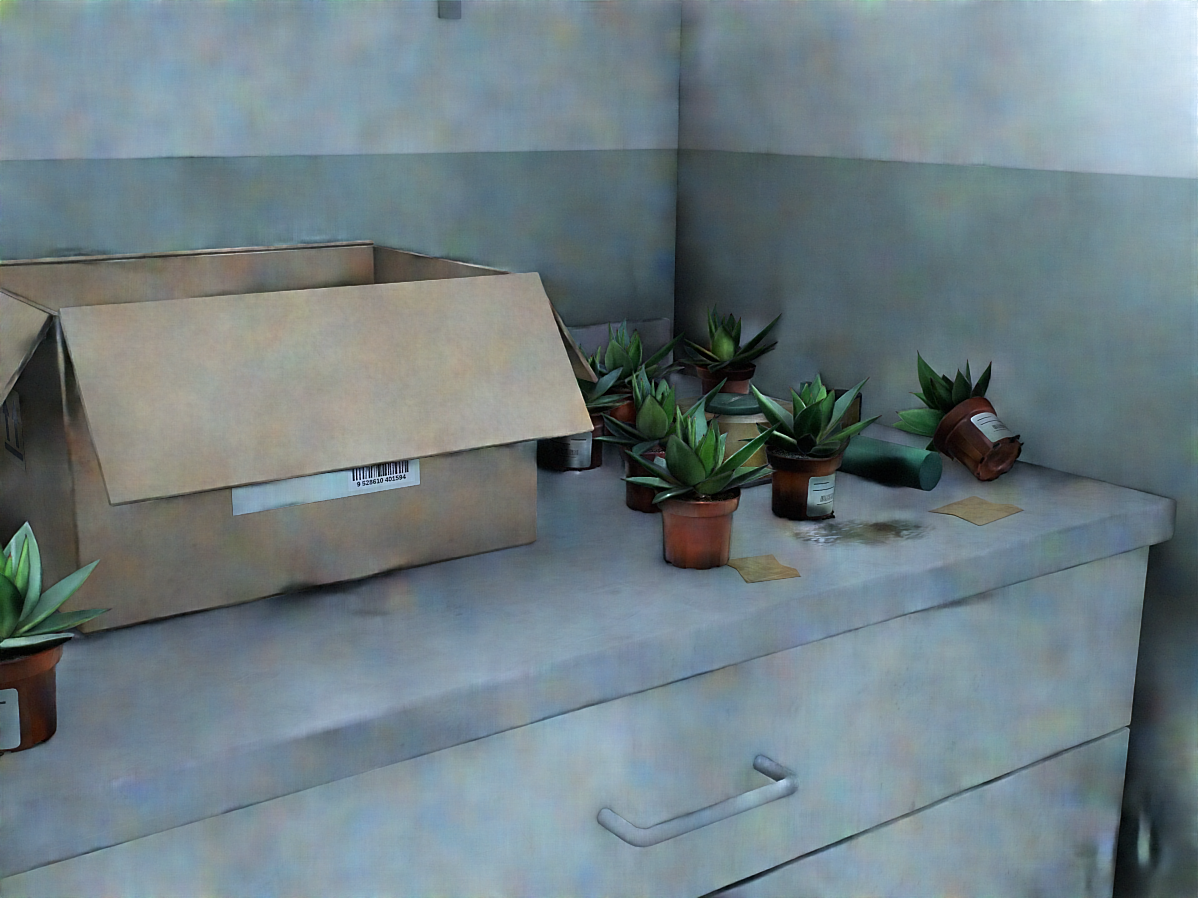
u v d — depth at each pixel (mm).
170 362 818
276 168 1375
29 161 1244
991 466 1193
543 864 867
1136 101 1174
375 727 752
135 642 841
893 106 1383
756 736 954
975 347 1340
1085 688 1171
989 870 1143
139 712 747
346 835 779
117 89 1276
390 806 792
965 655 1068
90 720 738
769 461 1092
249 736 721
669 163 1649
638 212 1637
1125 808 1275
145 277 1062
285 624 871
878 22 1384
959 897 1127
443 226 1493
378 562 954
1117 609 1174
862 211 1432
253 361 845
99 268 1042
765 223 1549
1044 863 1187
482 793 828
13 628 697
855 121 1425
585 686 831
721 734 934
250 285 1111
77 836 668
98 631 853
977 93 1301
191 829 724
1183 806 1227
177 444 801
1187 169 1146
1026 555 1054
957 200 1334
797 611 923
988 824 1130
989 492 1173
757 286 1572
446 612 893
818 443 1098
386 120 1433
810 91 1470
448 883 827
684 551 974
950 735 1078
